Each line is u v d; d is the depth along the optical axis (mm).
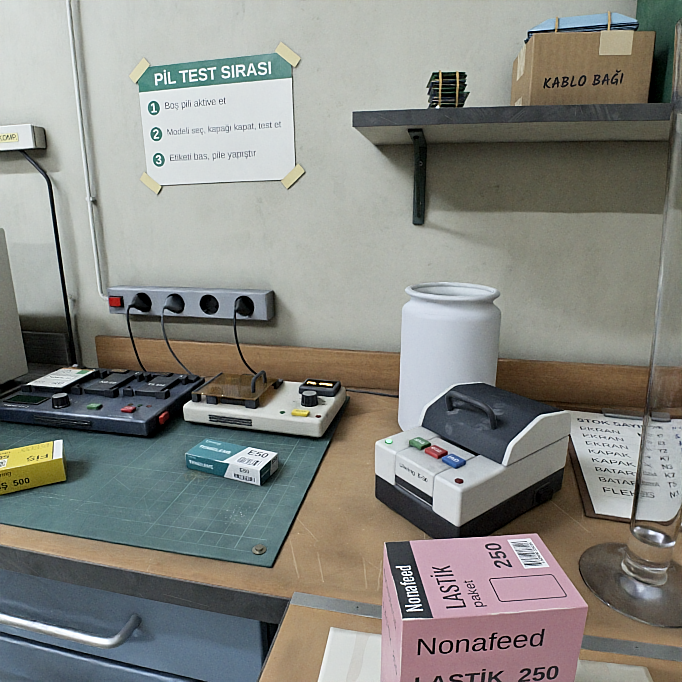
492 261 834
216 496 564
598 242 791
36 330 1075
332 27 791
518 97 678
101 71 891
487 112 596
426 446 520
